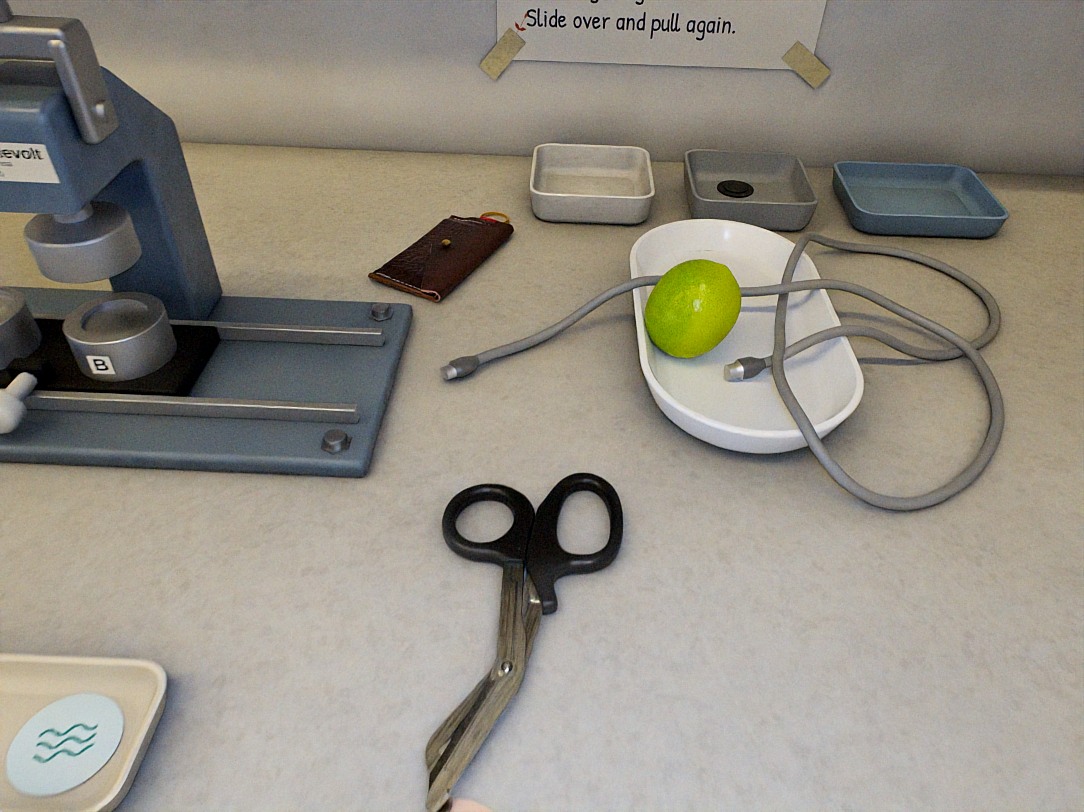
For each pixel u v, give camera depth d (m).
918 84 0.697
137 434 0.431
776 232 0.645
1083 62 0.681
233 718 0.323
